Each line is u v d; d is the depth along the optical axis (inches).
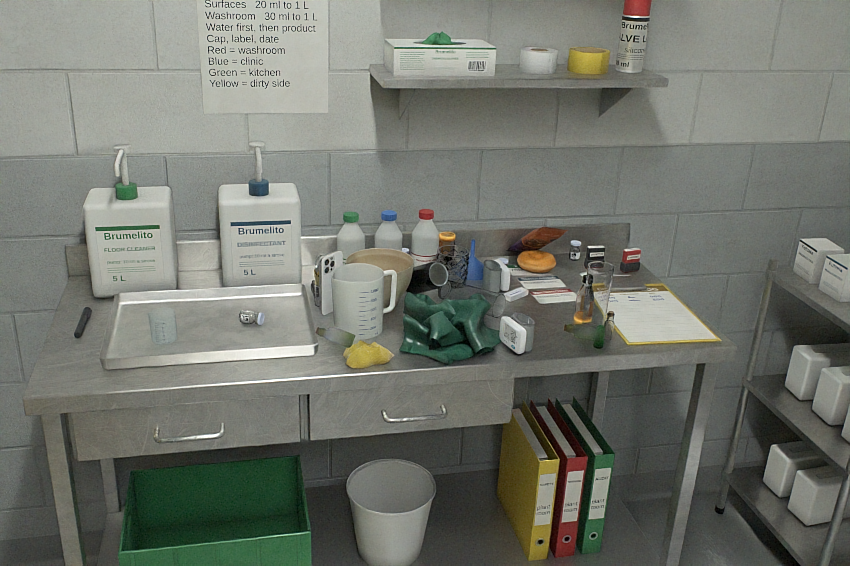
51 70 77.17
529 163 90.66
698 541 105.52
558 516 88.70
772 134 95.45
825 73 93.80
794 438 114.80
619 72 83.58
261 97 81.97
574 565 89.52
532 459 86.72
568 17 85.24
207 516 92.51
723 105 92.74
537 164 90.90
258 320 75.56
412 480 91.53
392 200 89.08
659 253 98.59
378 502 92.65
